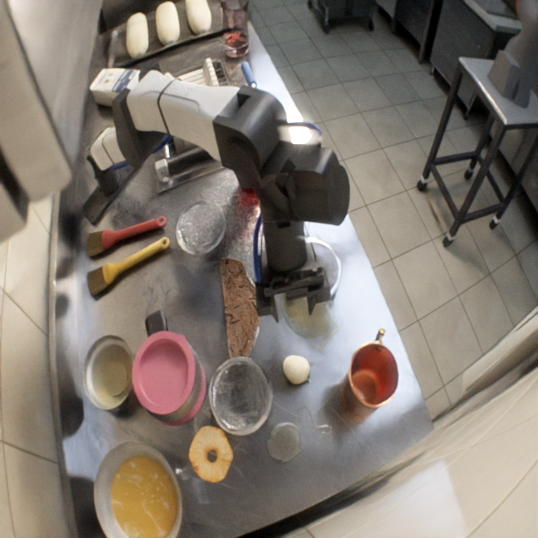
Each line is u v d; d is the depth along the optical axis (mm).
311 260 460
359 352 544
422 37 2420
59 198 664
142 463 502
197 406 576
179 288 680
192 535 475
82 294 671
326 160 361
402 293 1642
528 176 1720
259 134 362
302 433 559
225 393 590
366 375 601
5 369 364
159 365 550
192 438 552
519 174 1470
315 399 585
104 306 660
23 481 321
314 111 2226
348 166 2006
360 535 261
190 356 545
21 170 58
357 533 275
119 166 629
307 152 372
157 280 687
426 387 1430
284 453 538
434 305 1609
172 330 641
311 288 443
